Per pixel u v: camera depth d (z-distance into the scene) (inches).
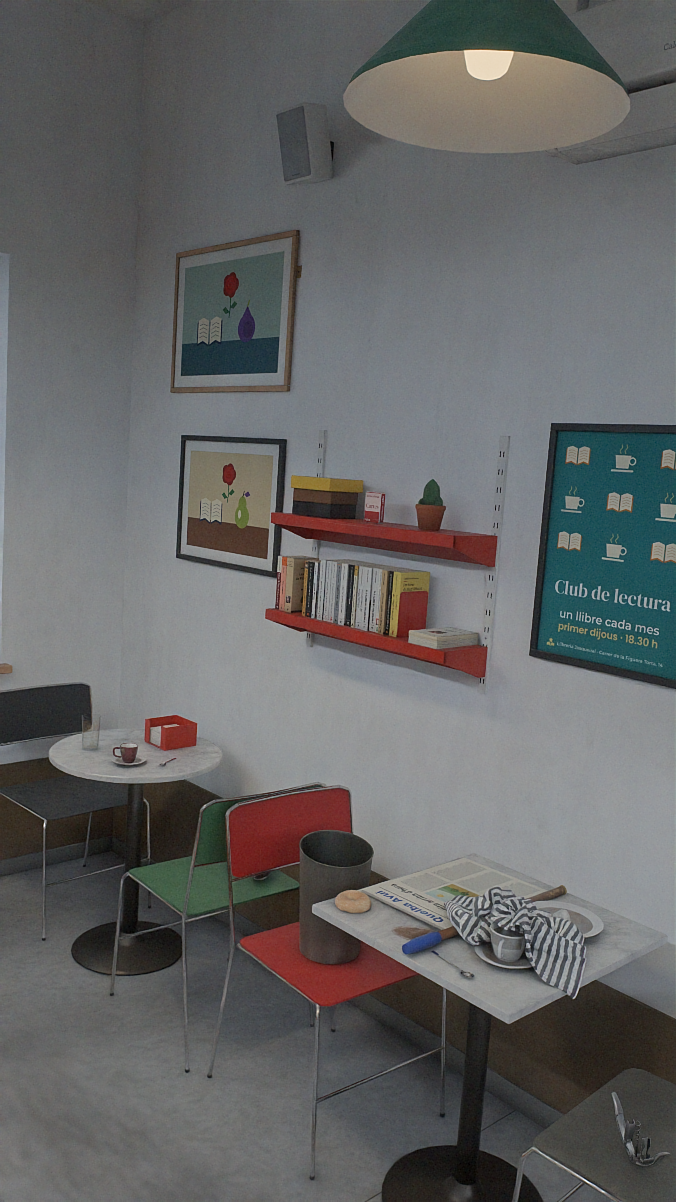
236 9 143.77
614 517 101.25
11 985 132.43
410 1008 125.56
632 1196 75.64
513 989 82.07
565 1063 108.52
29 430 158.16
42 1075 114.00
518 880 103.19
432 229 118.19
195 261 152.95
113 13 157.56
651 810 100.10
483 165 112.26
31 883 163.56
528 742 110.95
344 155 128.65
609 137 95.11
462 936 89.68
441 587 119.46
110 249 162.89
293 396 138.05
